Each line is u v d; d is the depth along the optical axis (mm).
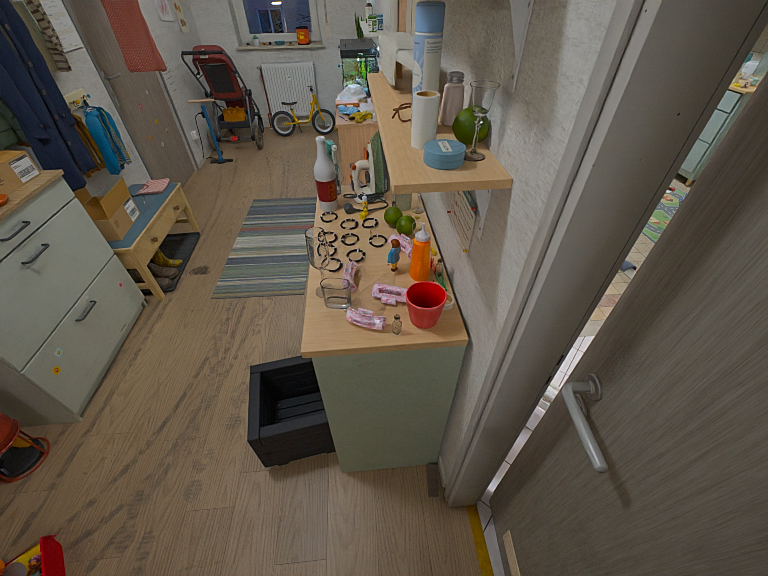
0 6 1509
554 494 854
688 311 471
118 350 1983
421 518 1364
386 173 1369
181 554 1288
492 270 756
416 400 1113
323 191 1322
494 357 749
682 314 480
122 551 1297
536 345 660
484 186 629
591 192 438
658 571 532
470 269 909
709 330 441
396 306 1001
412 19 2209
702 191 447
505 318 703
